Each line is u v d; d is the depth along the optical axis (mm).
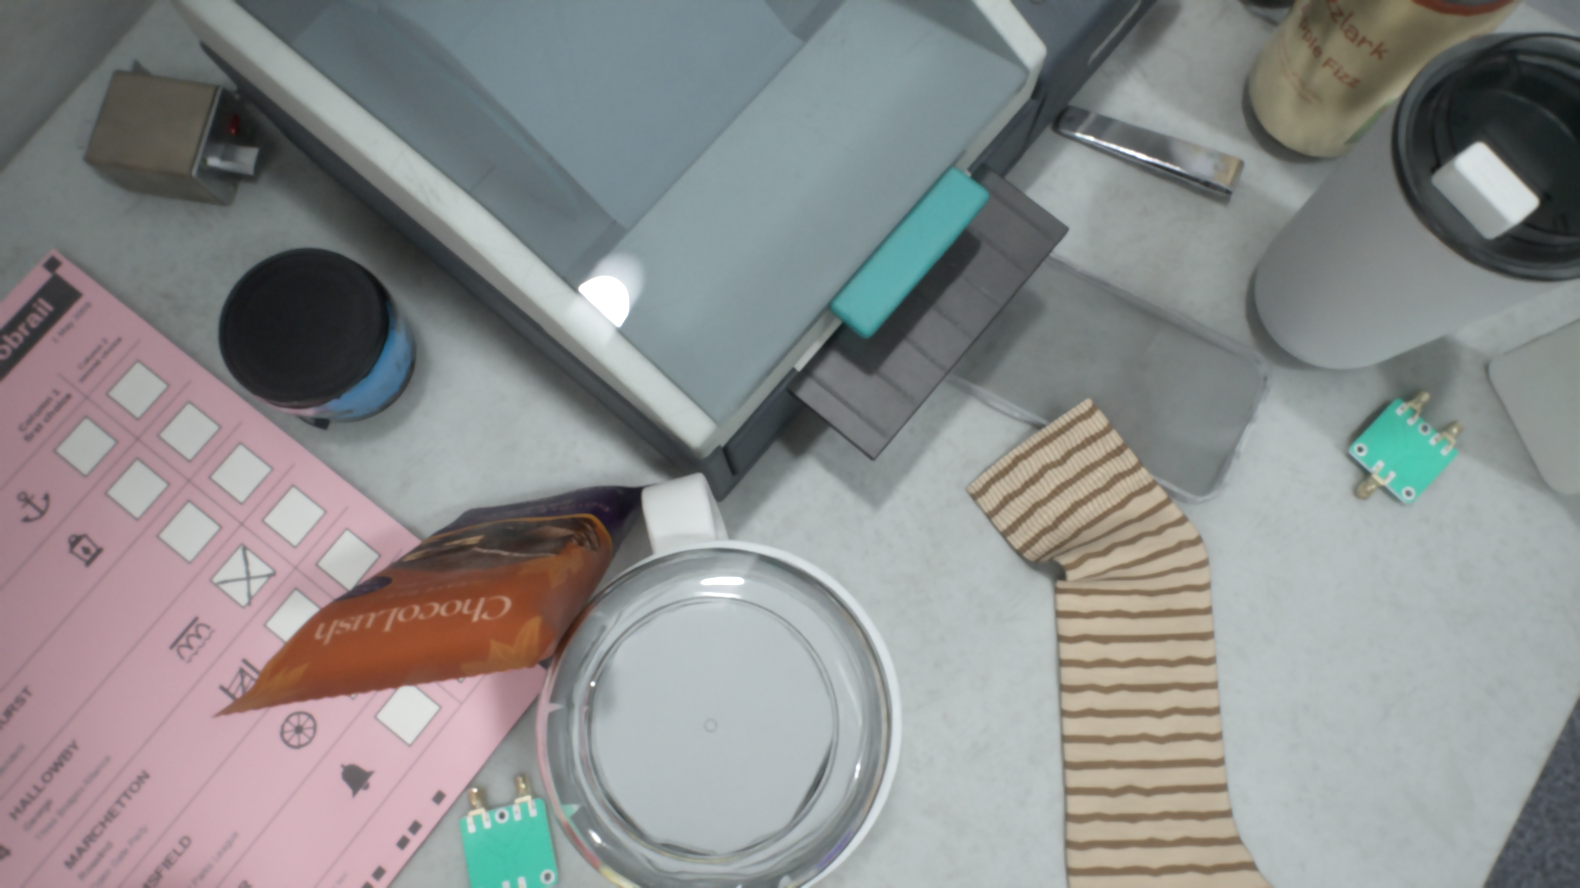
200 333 446
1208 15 479
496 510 380
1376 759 410
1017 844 403
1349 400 440
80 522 426
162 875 397
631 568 303
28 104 482
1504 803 406
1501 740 411
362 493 432
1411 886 400
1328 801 406
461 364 443
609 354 322
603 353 322
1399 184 317
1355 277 359
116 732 408
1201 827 402
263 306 402
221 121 442
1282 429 438
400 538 424
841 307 348
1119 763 407
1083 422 422
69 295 446
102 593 420
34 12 460
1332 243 364
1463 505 431
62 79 489
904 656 418
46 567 422
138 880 397
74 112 468
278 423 438
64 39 479
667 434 356
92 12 483
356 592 282
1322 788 407
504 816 405
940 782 408
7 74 465
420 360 444
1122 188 461
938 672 417
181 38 476
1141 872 399
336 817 402
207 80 471
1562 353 400
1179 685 413
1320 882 400
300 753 407
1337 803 406
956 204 355
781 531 428
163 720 409
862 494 432
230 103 446
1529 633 420
